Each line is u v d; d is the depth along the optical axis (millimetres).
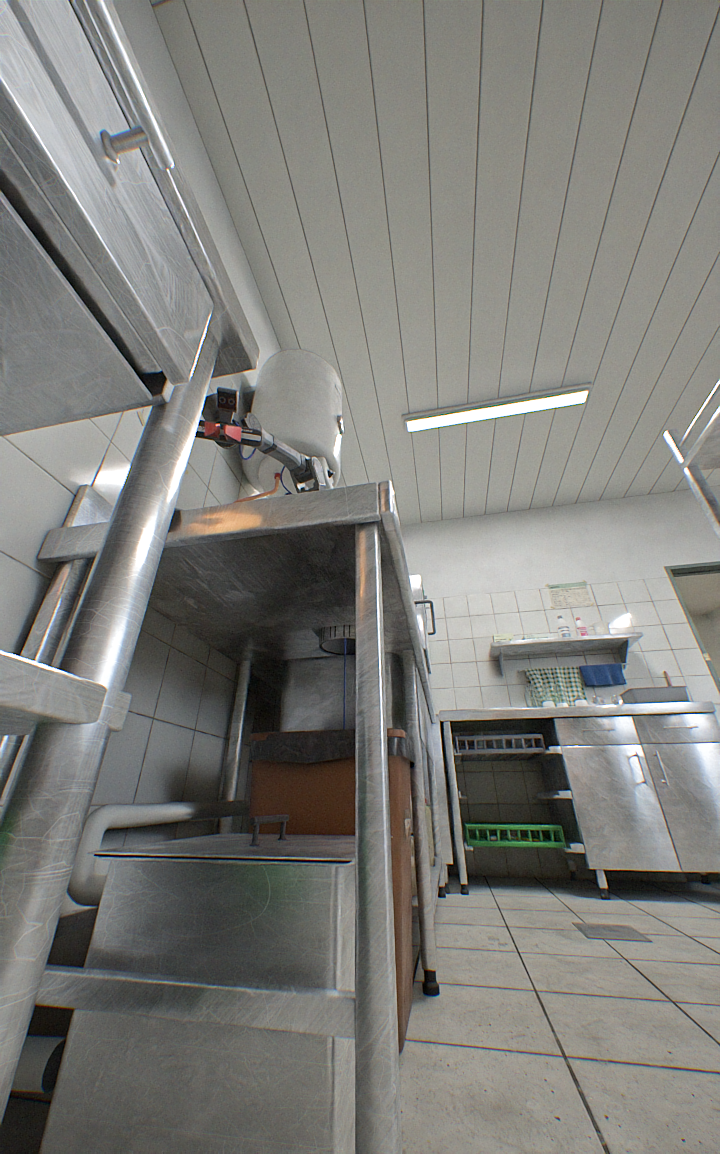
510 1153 528
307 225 1934
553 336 2395
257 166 1755
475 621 3384
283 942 475
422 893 1056
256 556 861
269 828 919
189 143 1574
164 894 525
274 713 1818
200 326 382
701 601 5553
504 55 1495
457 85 1557
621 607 3192
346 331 2369
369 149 1709
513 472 3380
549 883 2307
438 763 2301
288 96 1581
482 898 1943
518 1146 539
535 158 1733
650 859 1934
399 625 1196
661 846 1949
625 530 3499
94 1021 476
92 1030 472
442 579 3637
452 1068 698
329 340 2415
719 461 1583
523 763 2818
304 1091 413
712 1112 598
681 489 3564
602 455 3215
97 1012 480
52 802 217
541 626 3250
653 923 1539
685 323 2331
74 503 872
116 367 331
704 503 1529
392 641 1314
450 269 2094
